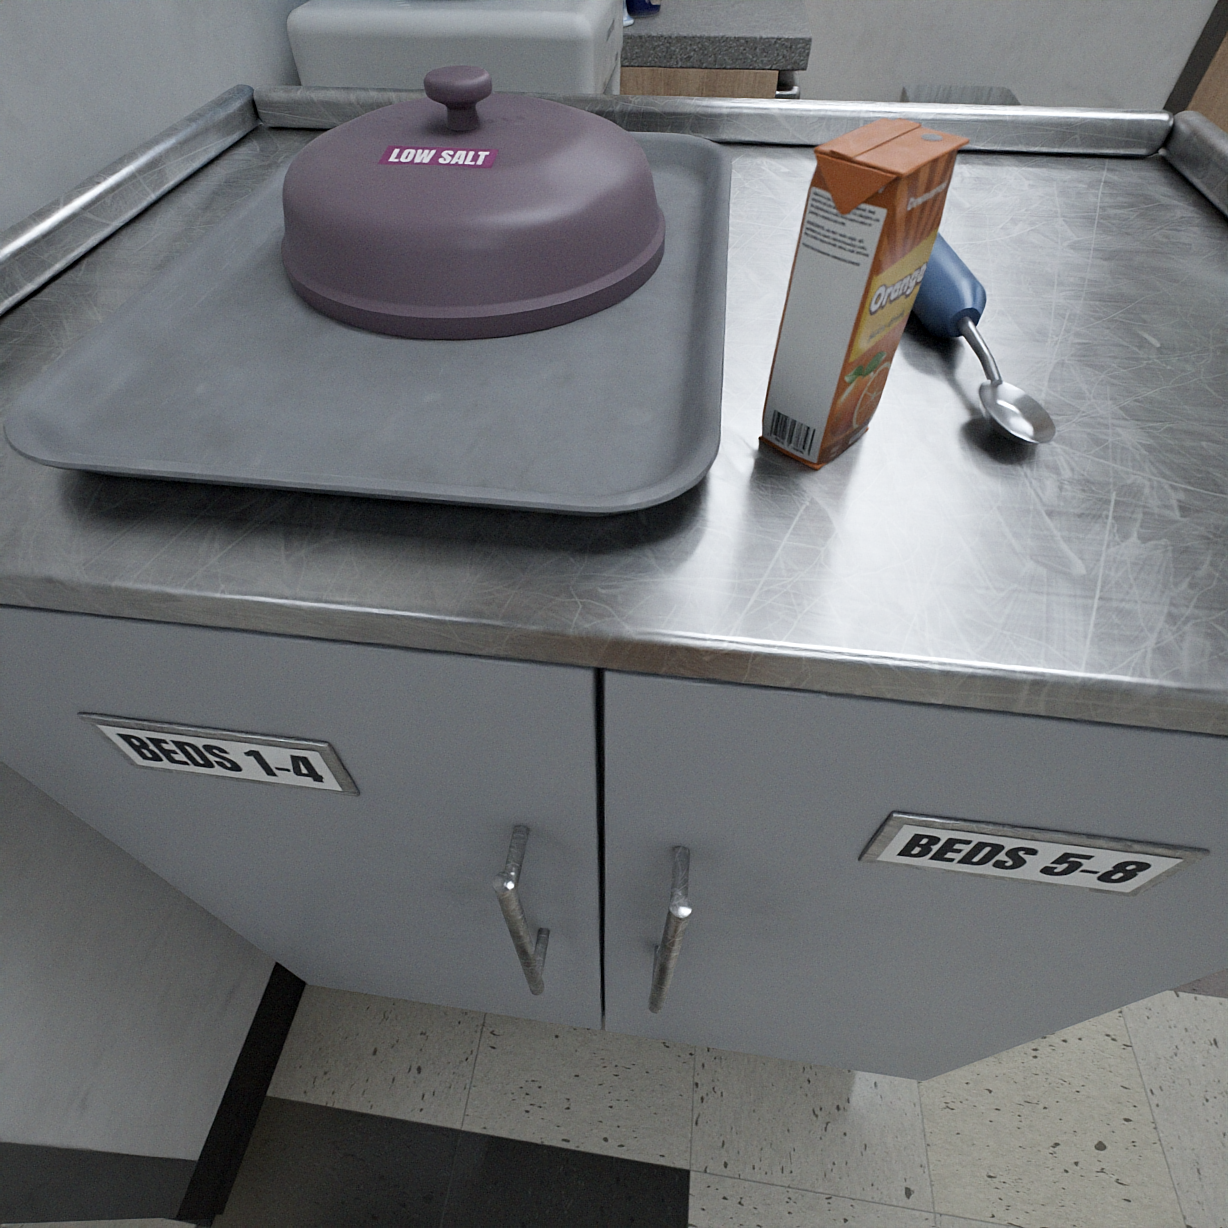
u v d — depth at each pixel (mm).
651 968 613
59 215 439
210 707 349
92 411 341
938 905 414
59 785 465
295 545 287
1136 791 291
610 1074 976
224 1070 880
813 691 273
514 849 400
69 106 537
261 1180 907
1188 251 448
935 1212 880
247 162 570
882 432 331
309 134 612
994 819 326
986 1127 933
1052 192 512
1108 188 515
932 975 518
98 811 495
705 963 577
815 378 285
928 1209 881
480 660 285
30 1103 593
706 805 356
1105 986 483
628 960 603
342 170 379
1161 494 301
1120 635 253
